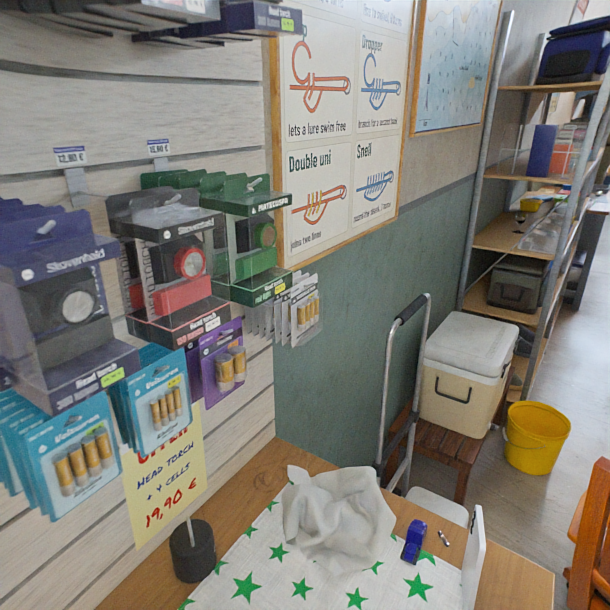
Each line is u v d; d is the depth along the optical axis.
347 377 1.422
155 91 0.582
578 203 2.716
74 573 0.659
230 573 0.751
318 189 1.003
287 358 1.080
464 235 2.264
